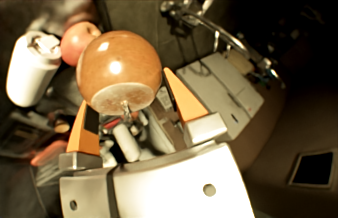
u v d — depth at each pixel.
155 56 0.076
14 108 0.107
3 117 0.083
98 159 0.070
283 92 3.044
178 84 0.072
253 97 1.924
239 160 2.036
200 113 0.058
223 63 2.246
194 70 2.085
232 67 2.223
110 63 0.054
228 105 1.812
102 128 0.473
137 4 0.722
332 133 0.515
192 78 1.996
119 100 0.076
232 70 2.180
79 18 0.120
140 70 0.064
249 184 1.470
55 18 0.088
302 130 1.257
